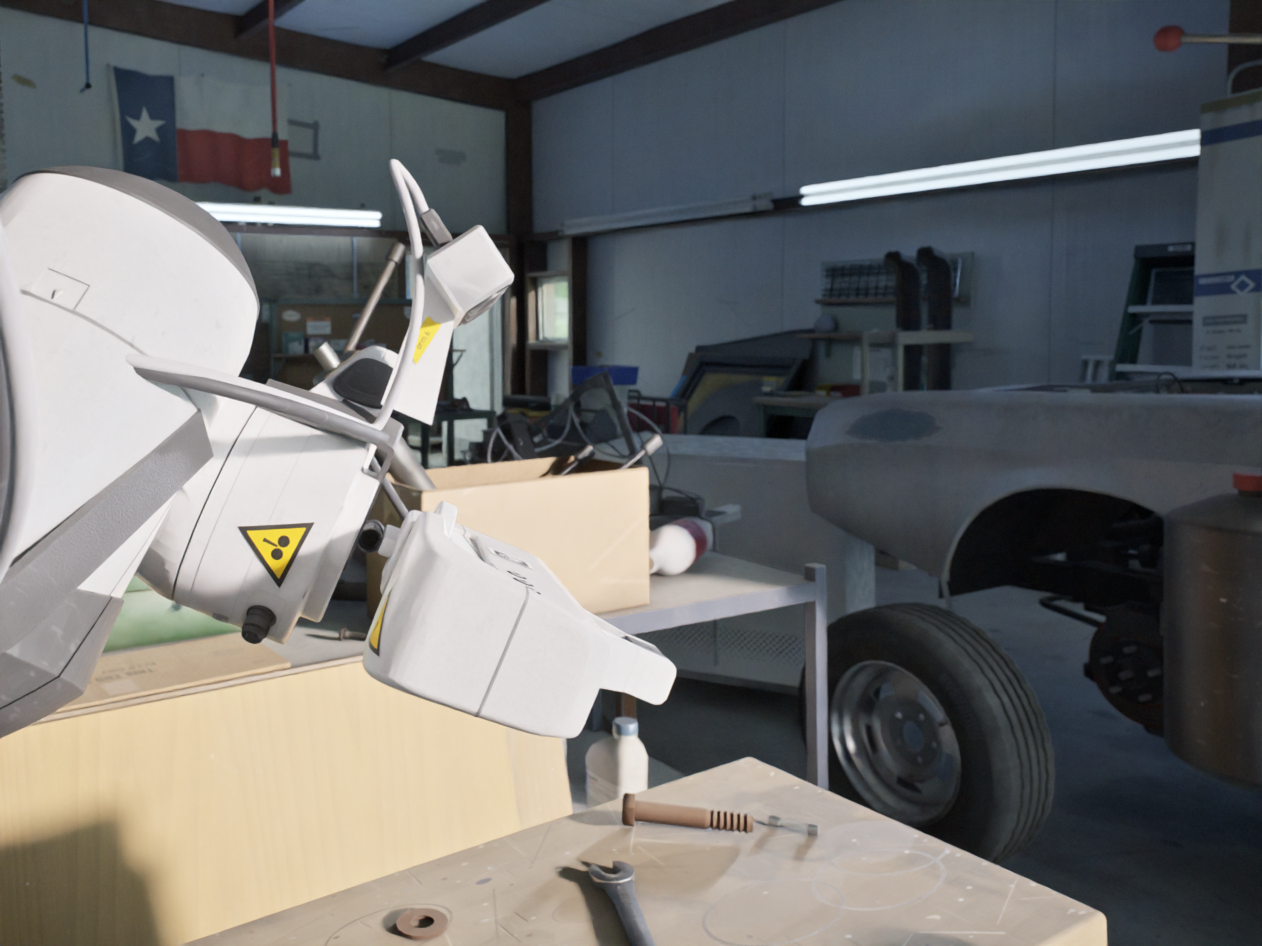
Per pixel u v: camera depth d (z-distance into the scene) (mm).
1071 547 3201
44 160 8473
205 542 407
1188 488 2520
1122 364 5631
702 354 8406
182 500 406
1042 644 4917
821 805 786
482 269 417
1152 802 3365
